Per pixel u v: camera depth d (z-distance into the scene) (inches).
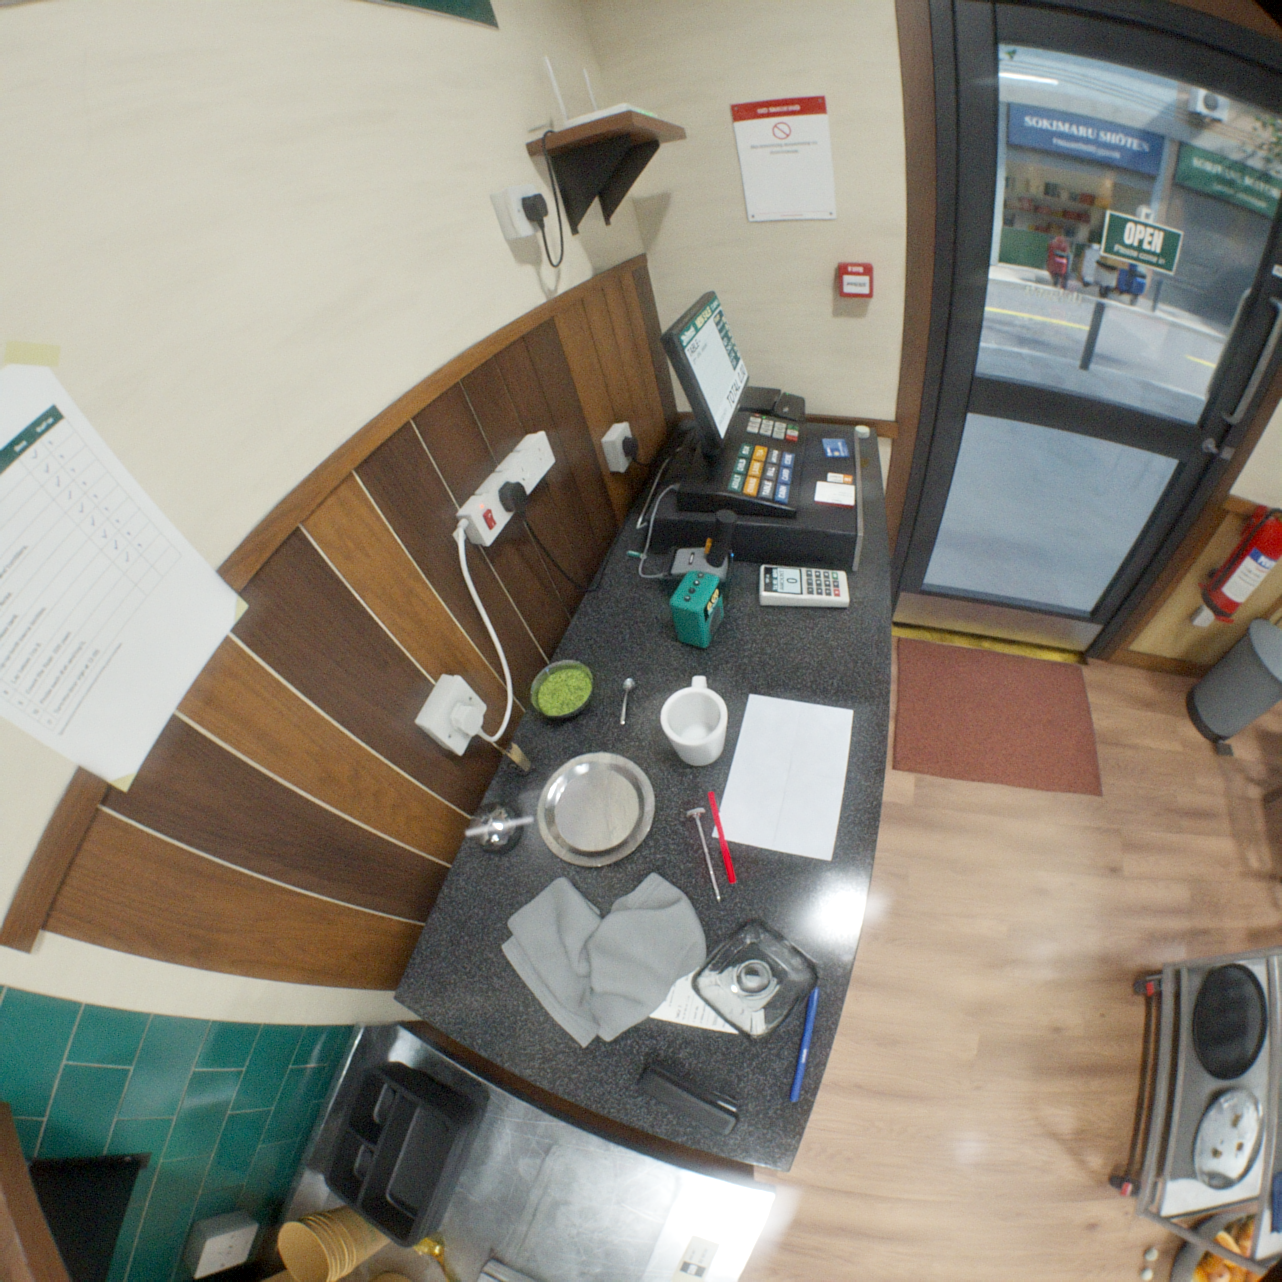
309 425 14.87
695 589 29.29
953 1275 14.86
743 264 36.99
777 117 23.65
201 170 6.92
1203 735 40.81
